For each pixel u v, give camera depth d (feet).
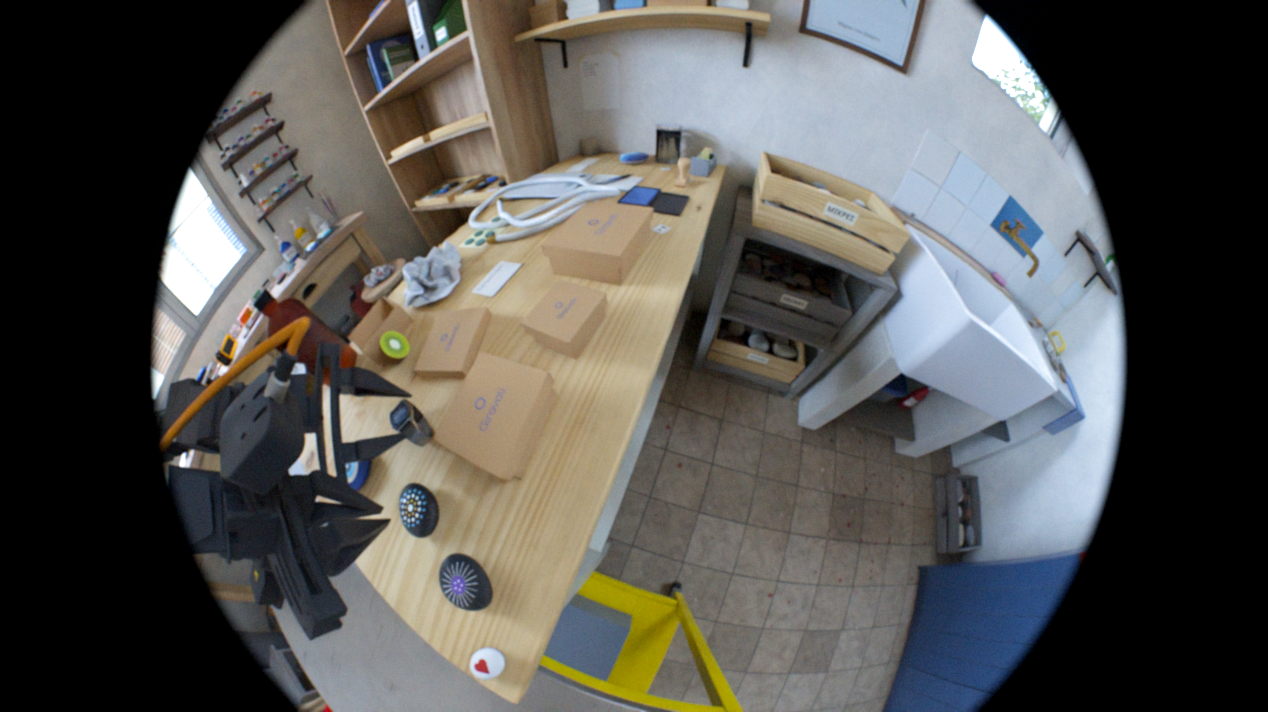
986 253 1.306
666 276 1.238
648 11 0.920
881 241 1.456
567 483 0.733
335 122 1.681
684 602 1.820
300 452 0.174
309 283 1.930
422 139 1.990
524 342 1.030
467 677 0.421
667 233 1.468
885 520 2.430
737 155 2.257
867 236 1.497
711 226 3.153
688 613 1.556
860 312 2.034
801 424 3.336
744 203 2.200
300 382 0.276
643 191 1.751
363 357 1.006
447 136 1.908
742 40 1.199
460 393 0.731
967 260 1.409
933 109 0.778
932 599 1.252
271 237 1.498
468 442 0.644
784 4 0.743
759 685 1.448
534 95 1.963
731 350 3.392
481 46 1.066
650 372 0.948
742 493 2.947
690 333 4.354
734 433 3.398
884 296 1.707
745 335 3.813
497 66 1.350
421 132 2.539
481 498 0.689
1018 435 1.295
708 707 0.455
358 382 0.548
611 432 0.826
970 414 1.663
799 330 2.641
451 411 0.696
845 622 1.732
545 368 0.960
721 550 2.566
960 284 1.587
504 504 0.686
